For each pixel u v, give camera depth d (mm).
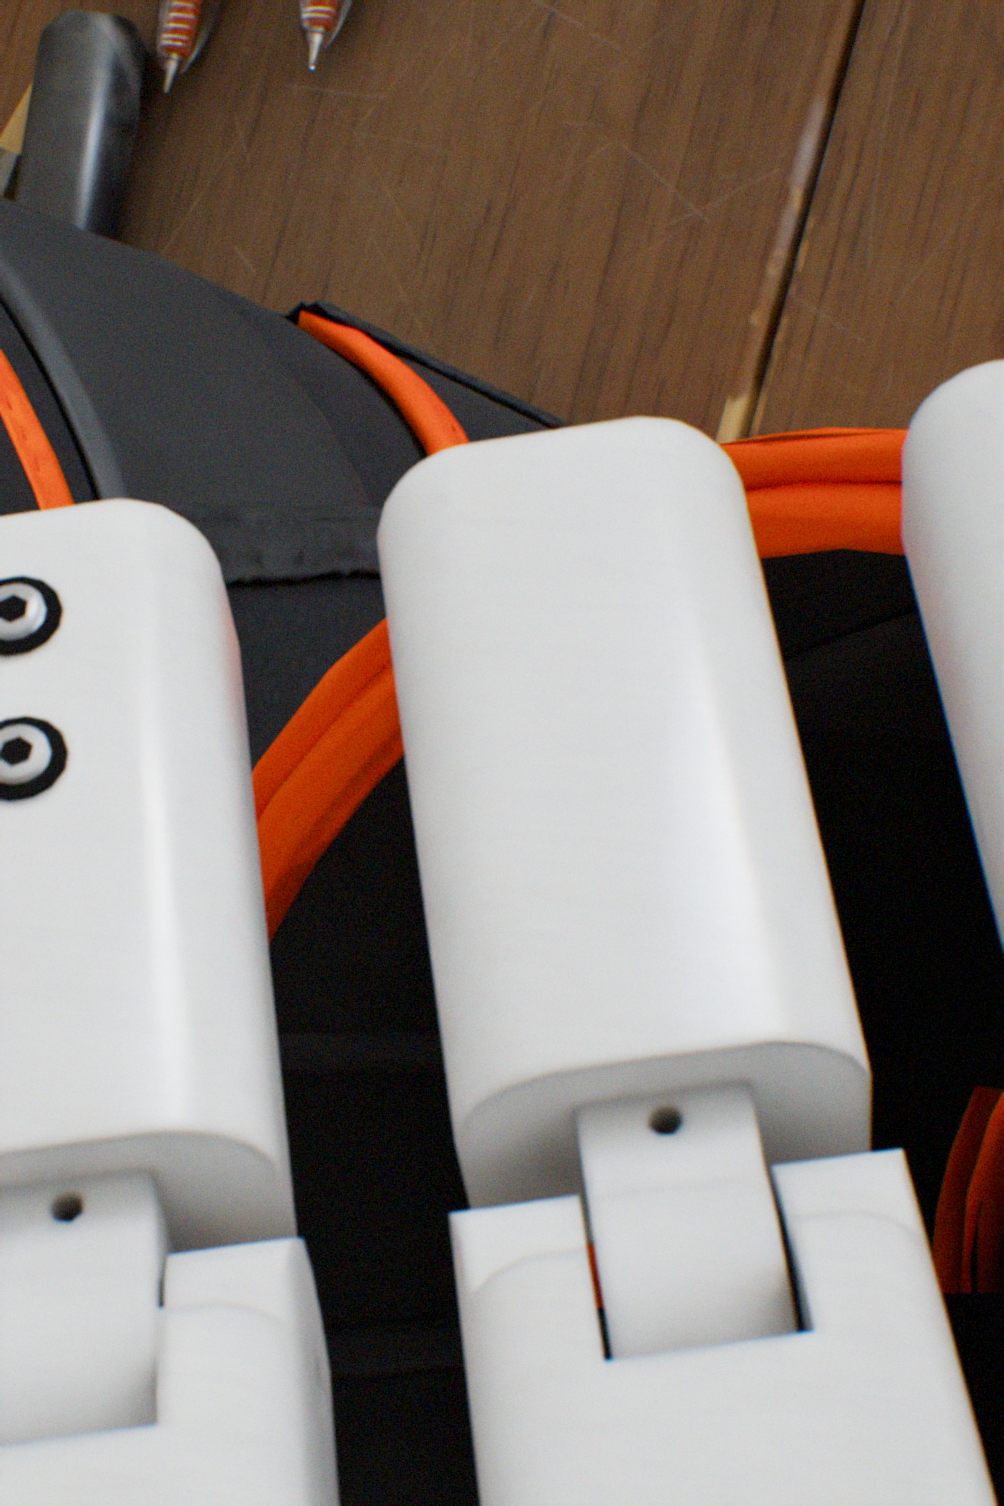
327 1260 334
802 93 508
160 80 607
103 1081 117
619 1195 115
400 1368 330
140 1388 112
